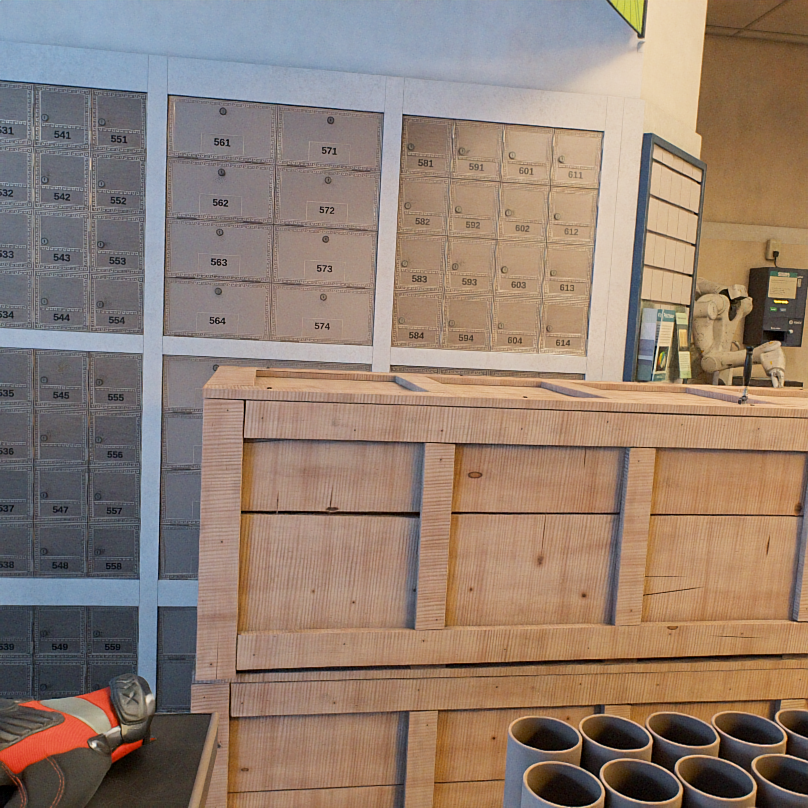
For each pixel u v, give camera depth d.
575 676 1.661
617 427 1.597
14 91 2.082
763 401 1.828
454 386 1.981
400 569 1.569
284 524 1.516
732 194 4.732
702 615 1.704
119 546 2.251
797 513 1.717
